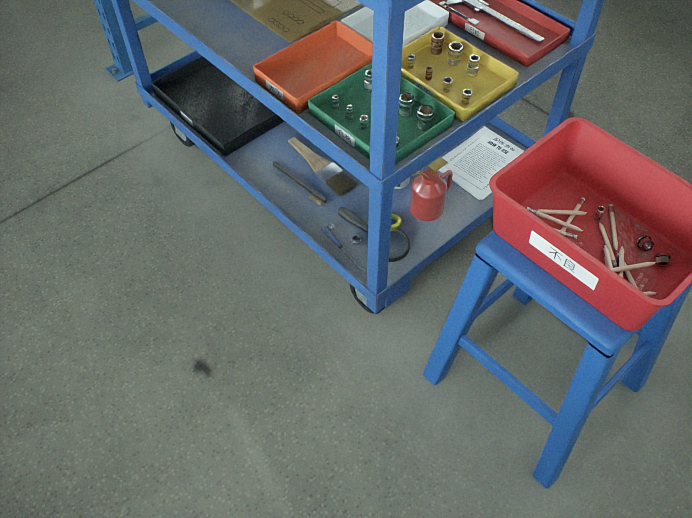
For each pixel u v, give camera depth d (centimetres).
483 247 110.6
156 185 181.6
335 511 130.8
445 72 129.8
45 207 177.5
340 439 139.4
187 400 144.8
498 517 129.8
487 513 130.3
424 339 153.0
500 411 142.6
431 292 160.5
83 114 198.7
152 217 175.1
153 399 145.0
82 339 153.9
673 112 196.7
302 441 139.2
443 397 144.7
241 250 168.4
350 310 157.8
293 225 148.0
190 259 167.0
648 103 199.0
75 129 194.9
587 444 138.1
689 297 158.9
